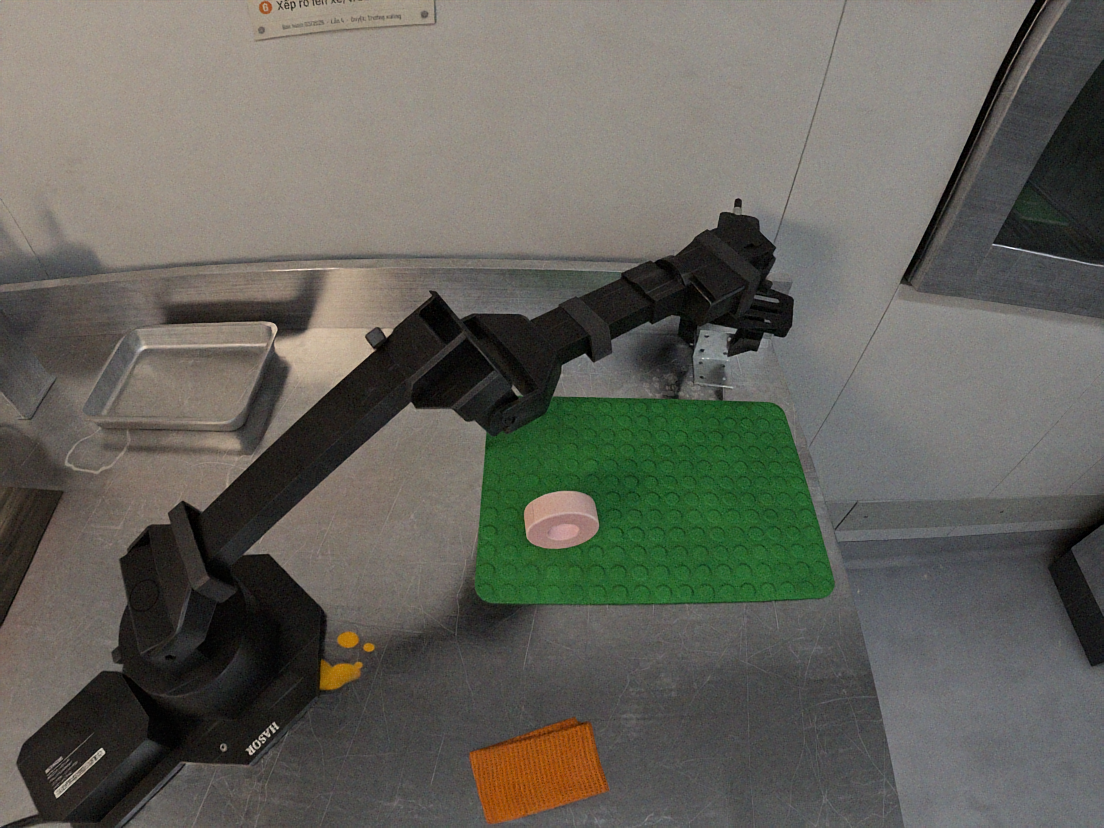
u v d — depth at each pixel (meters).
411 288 0.724
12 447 0.621
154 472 0.611
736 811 0.423
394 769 0.439
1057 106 0.540
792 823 0.415
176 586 0.364
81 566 0.528
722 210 0.733
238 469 0.621
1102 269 0.719
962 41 0.524
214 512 0.385
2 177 0.628
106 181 0.657
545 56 0.581
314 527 0.580
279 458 0.383
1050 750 1.185
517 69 0.593
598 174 0.697
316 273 0.700
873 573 1.532
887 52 0.549
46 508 0.567
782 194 0.710
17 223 0.687
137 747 0.378
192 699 0.395
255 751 0.427
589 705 0.481
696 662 0.507
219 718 0.437
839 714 0.474
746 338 0.662
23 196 0.654
